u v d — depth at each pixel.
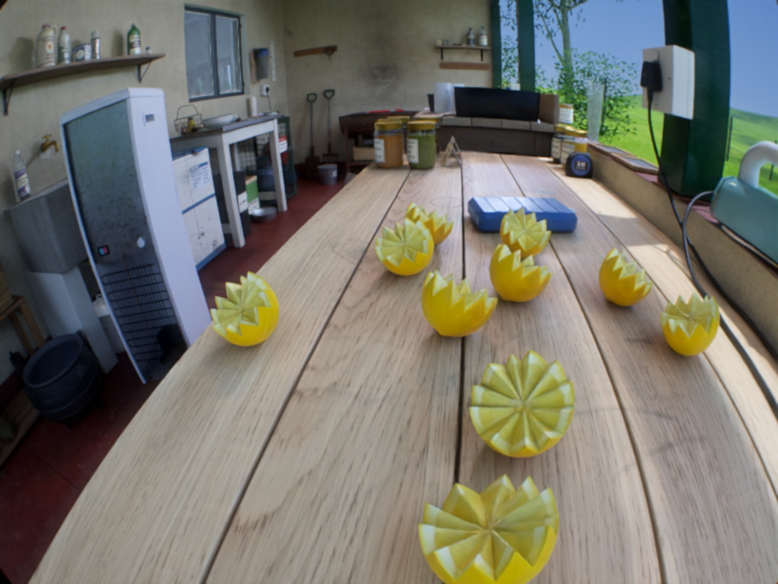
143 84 1.808
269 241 2.613
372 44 3.563
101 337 1.322
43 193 1.151
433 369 0.283
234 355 0.302
